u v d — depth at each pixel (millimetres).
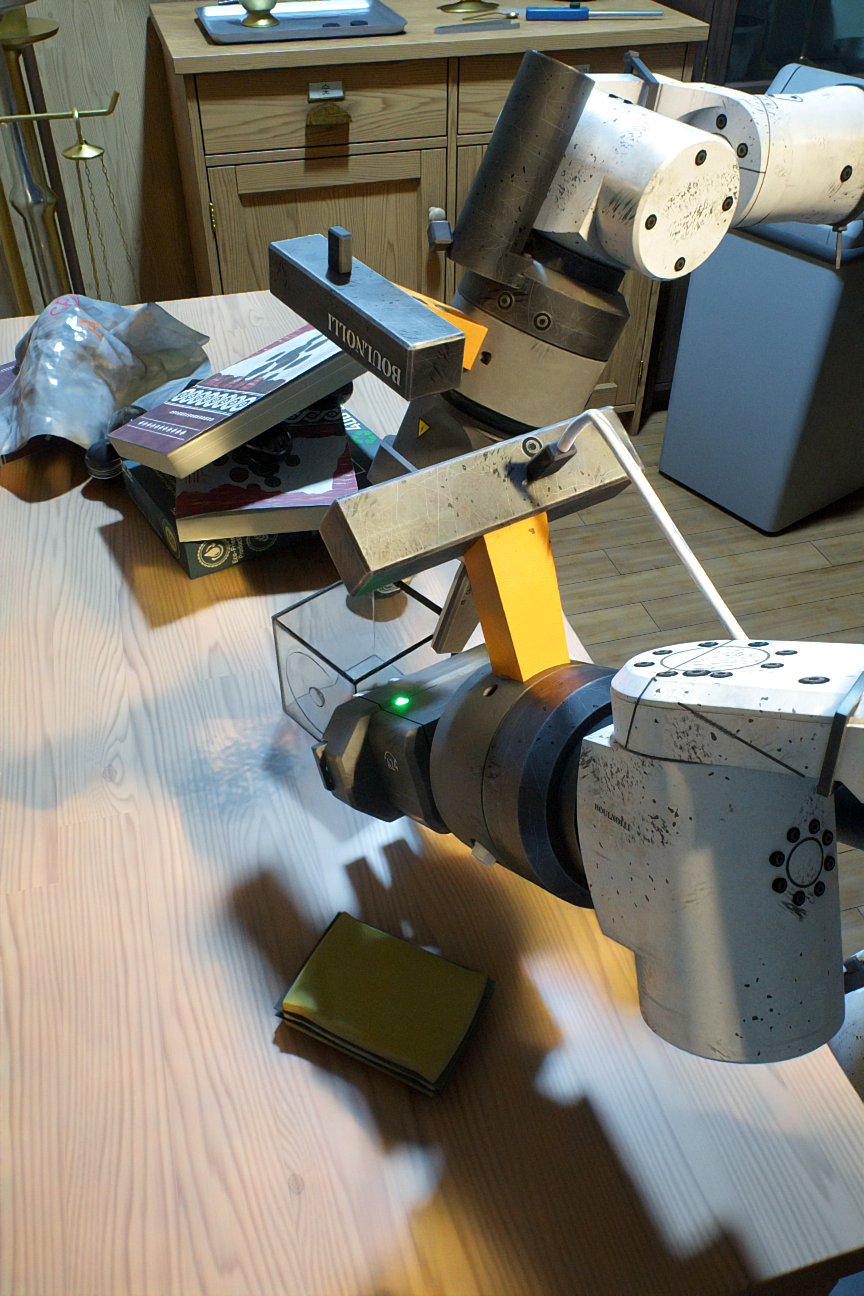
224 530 734
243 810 594
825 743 269
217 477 756
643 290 2363
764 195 545
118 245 2479
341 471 769
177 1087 472
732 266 2068
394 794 463
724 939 307
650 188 458
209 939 530
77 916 540
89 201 2401
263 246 2076
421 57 1914
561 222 495
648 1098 468
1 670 684
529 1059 482
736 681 293
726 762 290
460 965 503
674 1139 454
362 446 834
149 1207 433
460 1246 422
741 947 306
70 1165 446
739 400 2186
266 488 747
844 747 265
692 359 2246
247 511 731
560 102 461
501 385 524
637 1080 474
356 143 1996
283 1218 430
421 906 545
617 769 323
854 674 284
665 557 2222
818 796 305
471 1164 446
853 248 1869
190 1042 488
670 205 470
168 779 612
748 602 2106
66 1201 435
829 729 267
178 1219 429
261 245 2074
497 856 394
